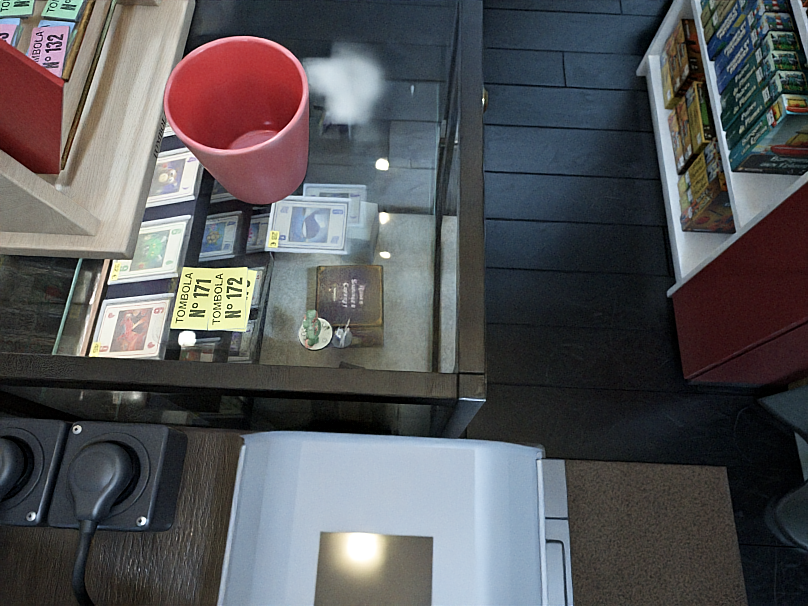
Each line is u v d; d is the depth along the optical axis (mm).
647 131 1759
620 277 1571
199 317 443
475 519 268
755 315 1141
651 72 1730
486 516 269
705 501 1350
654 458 1390
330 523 266
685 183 1533
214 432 417
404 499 270
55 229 442
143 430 379
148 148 483
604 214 1644
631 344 1499
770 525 1338
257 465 287
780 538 1328
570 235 1617
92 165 476
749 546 1321
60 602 374
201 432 417
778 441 1411
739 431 1419
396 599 254
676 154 1597
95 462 350
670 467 1377
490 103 1787
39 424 379
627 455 1392
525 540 278
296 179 474
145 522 358
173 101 418
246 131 504
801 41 1183
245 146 501
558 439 1404
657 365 1479
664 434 1412
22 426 379
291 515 267
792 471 1385
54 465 371
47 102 338
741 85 1286
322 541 262
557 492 335
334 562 259
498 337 1500
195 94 443
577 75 1835
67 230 442
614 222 1635
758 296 1134
